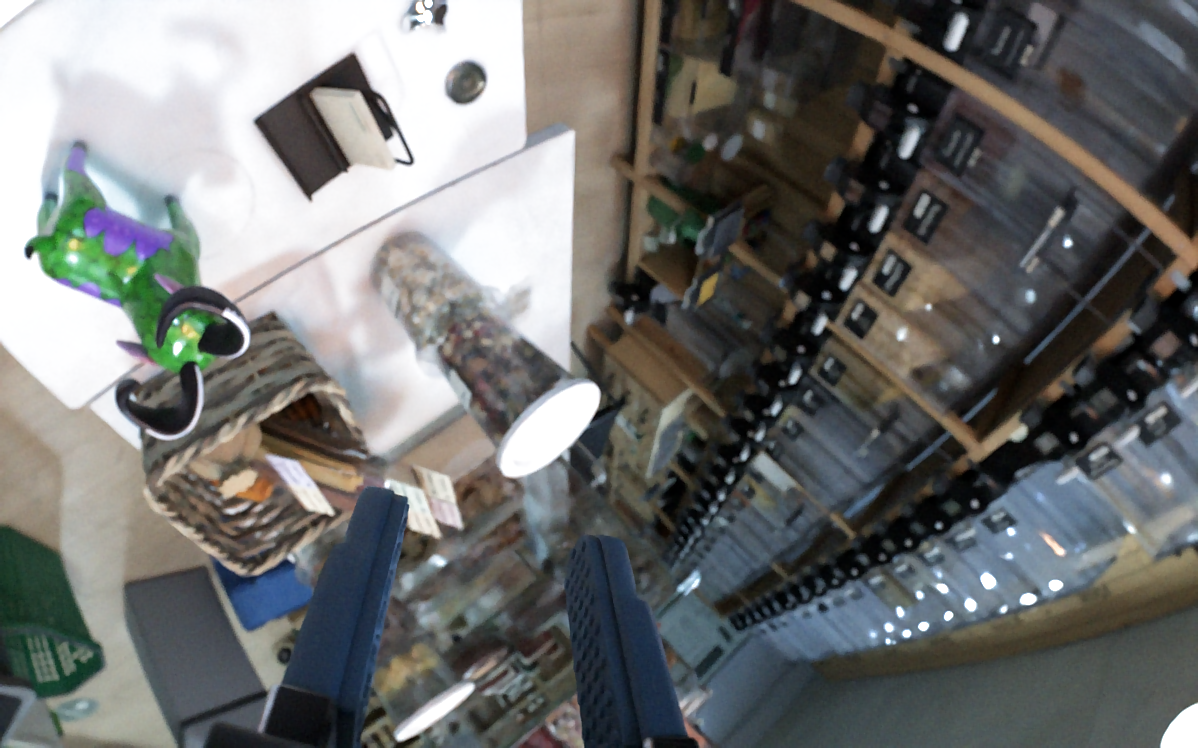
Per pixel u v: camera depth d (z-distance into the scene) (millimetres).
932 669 2832
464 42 474
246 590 1665
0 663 438
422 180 559
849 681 3904
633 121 2014
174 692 1400
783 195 2104
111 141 301
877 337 1528
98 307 369
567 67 1610
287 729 59
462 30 463
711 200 2044
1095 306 1184
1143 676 1172
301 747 53
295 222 480
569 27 1498
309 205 479
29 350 331
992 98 894
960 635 2417
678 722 84
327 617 80
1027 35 732
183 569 1794
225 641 1687
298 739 58
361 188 510
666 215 2102
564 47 1543
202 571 1845
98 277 263
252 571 560
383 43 419
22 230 278
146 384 450
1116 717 1157
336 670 71
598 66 1693
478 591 1431
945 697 2412
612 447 4594
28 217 277
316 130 429
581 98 1749
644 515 4800
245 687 1597
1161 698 1010
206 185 388
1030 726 1577
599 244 2442
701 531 3564
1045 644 1897
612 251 2557
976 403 1876
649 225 2285
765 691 4886
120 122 298
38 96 234
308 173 452
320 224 503
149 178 344
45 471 1100
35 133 248
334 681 70
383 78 444
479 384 494
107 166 310
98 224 250
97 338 384
